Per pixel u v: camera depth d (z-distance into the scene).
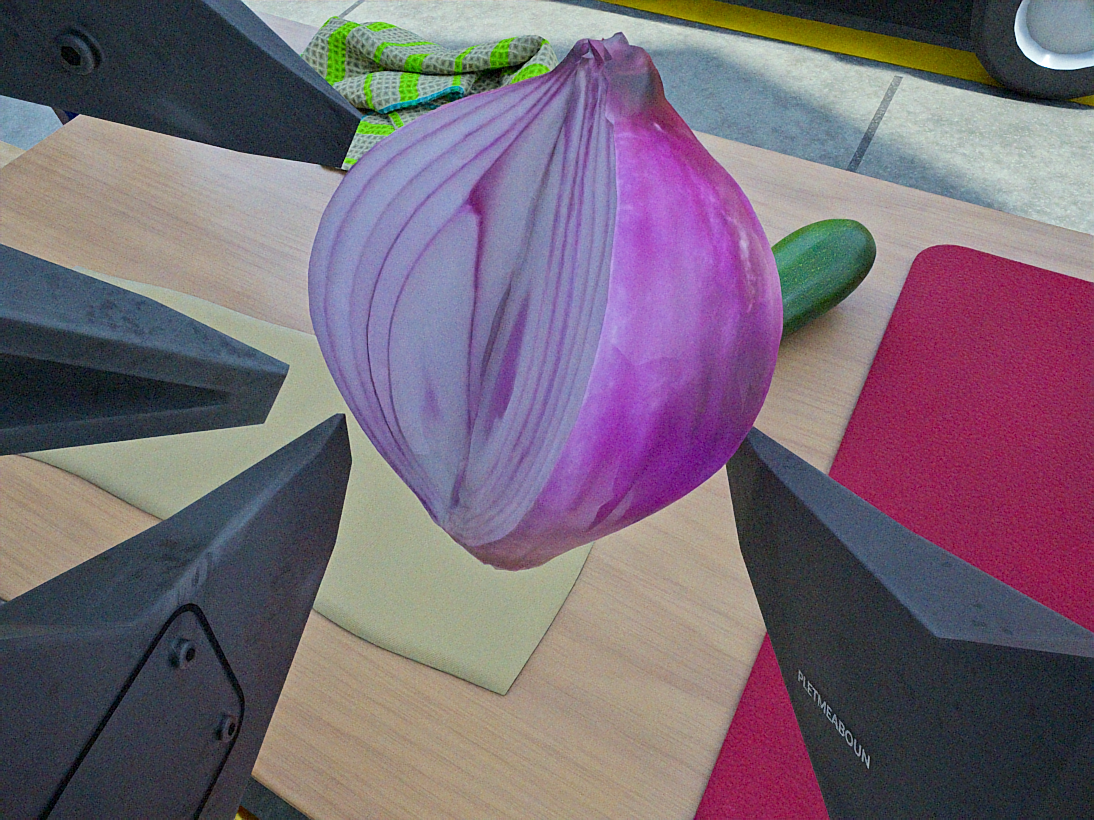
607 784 0.319
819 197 0.524
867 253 0.428
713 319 0.088
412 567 0.380
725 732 0.328
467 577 0.375
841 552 0.089
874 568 0.083
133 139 0.612
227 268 0.518
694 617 0.358
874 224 0.505
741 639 0.350
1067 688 0.057
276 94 0.115
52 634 0.062
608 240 0.084
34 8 0.110
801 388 0.431
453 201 0.107
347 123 0.119
